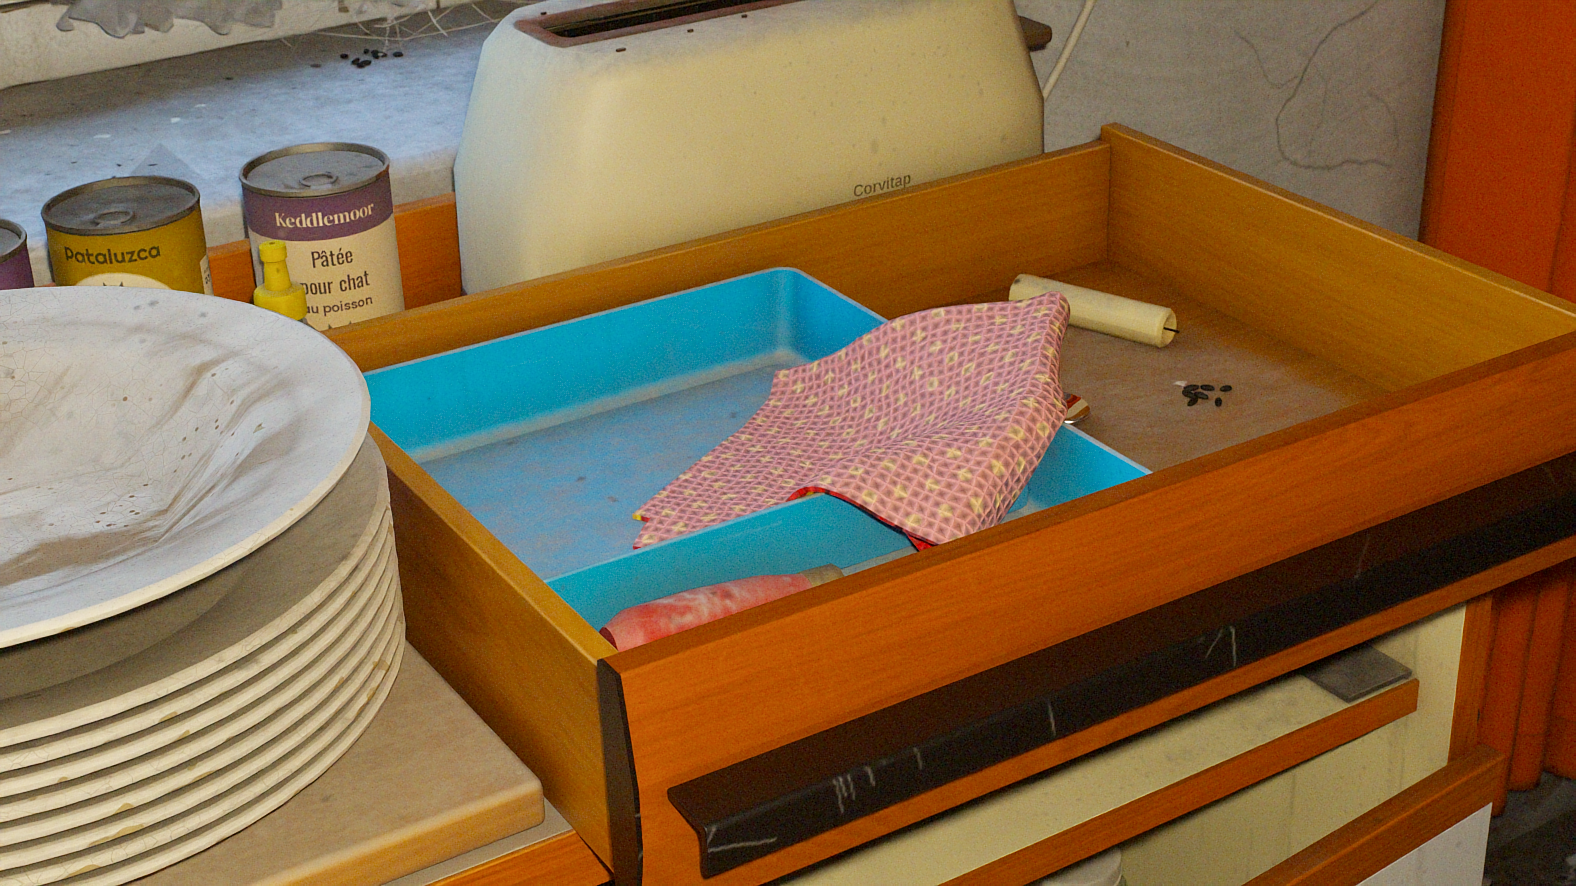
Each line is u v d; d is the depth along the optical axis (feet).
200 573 2.305
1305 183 5.470
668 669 2.350
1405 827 3.535
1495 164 5.487
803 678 2.442
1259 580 2.737
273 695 2.438
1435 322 3.453
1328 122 5.437
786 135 3.731
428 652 2.956
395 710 2.776
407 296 4.034
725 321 3.669
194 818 2.387
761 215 3.753
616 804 2.409
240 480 2.549
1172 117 5.149
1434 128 5.616
